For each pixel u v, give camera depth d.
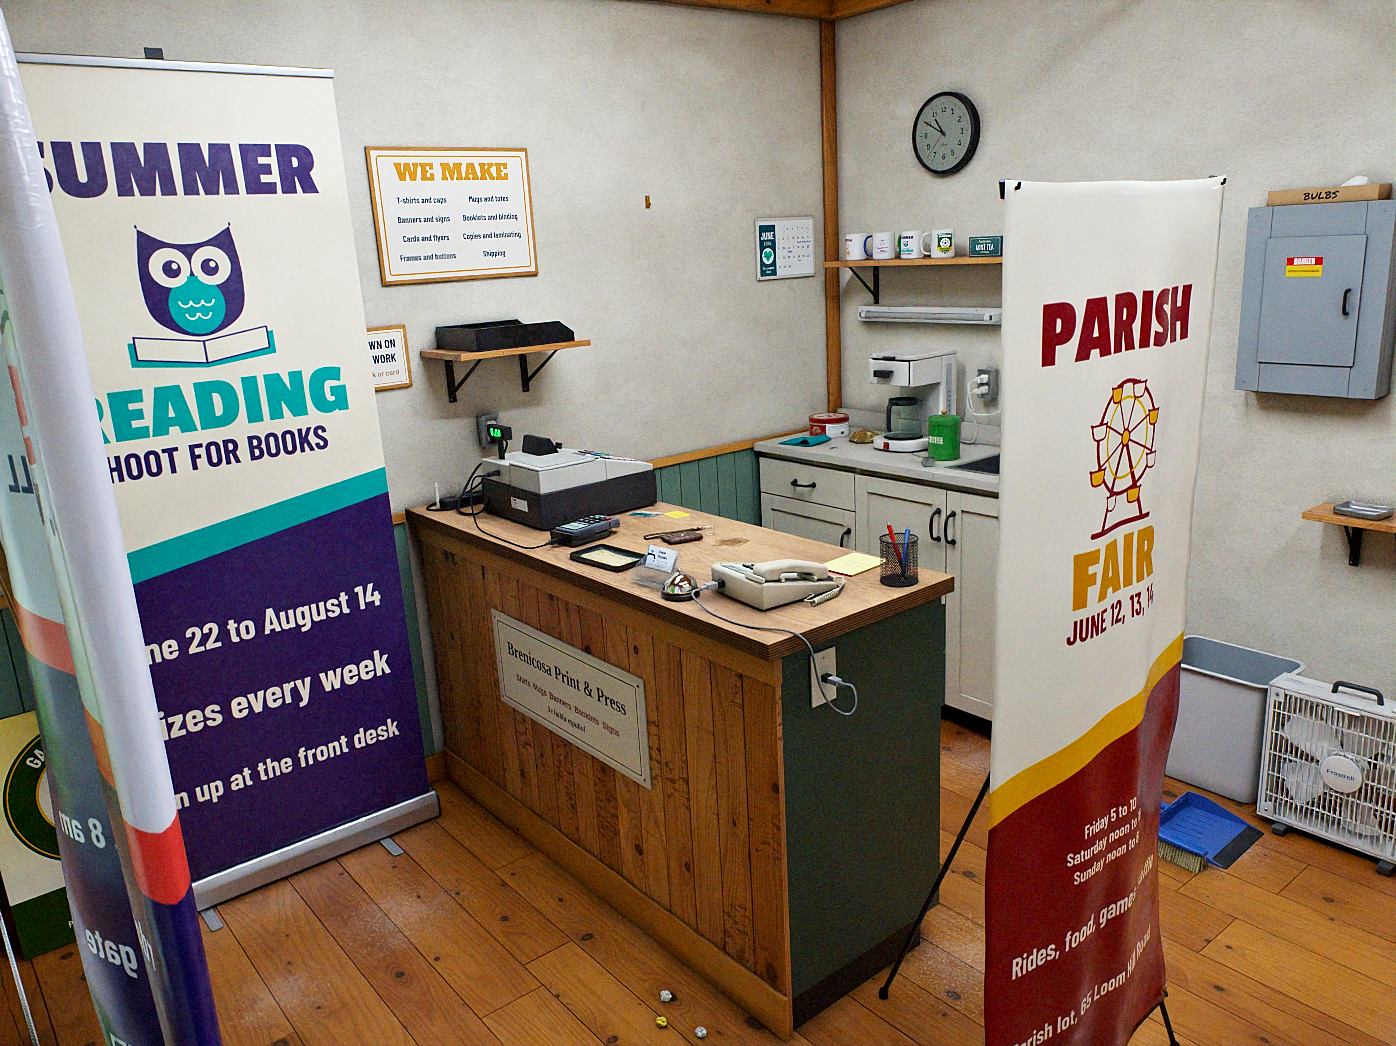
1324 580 3.026
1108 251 1.520
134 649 0.757
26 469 1.016
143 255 2.518
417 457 3.242
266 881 2.926
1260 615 3.190
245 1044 2.341
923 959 2.492
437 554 3.192
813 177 4.073
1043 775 1.688
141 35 2.599
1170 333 1.694
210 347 2.643
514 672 2.929
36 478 0.877
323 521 2.893
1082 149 3.328
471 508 2.973
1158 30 3.074
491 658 3.044
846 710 2.206
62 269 0.700
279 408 2.772
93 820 1.128
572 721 2.721
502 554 2.788
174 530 2.658
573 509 2.927
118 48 2.573
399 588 3.065
